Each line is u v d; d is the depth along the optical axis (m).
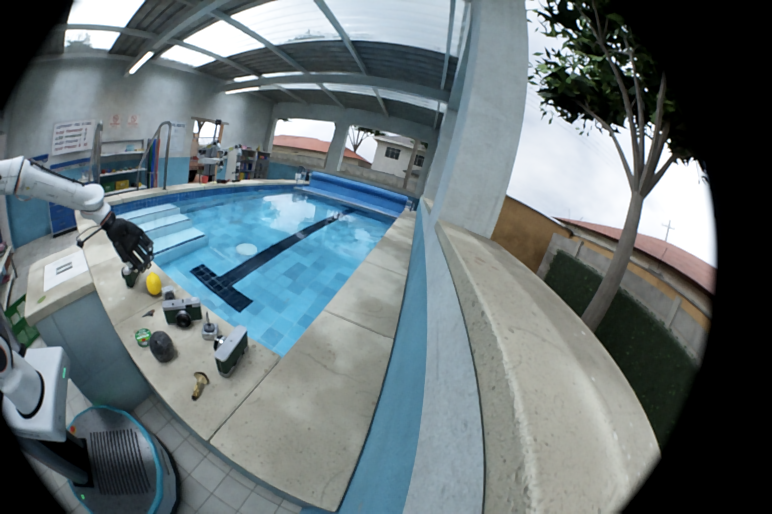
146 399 0.732
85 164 1.657
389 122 5.125
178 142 3.648
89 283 0.411
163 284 0.588
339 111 5.449
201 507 0.367
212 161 2.593
